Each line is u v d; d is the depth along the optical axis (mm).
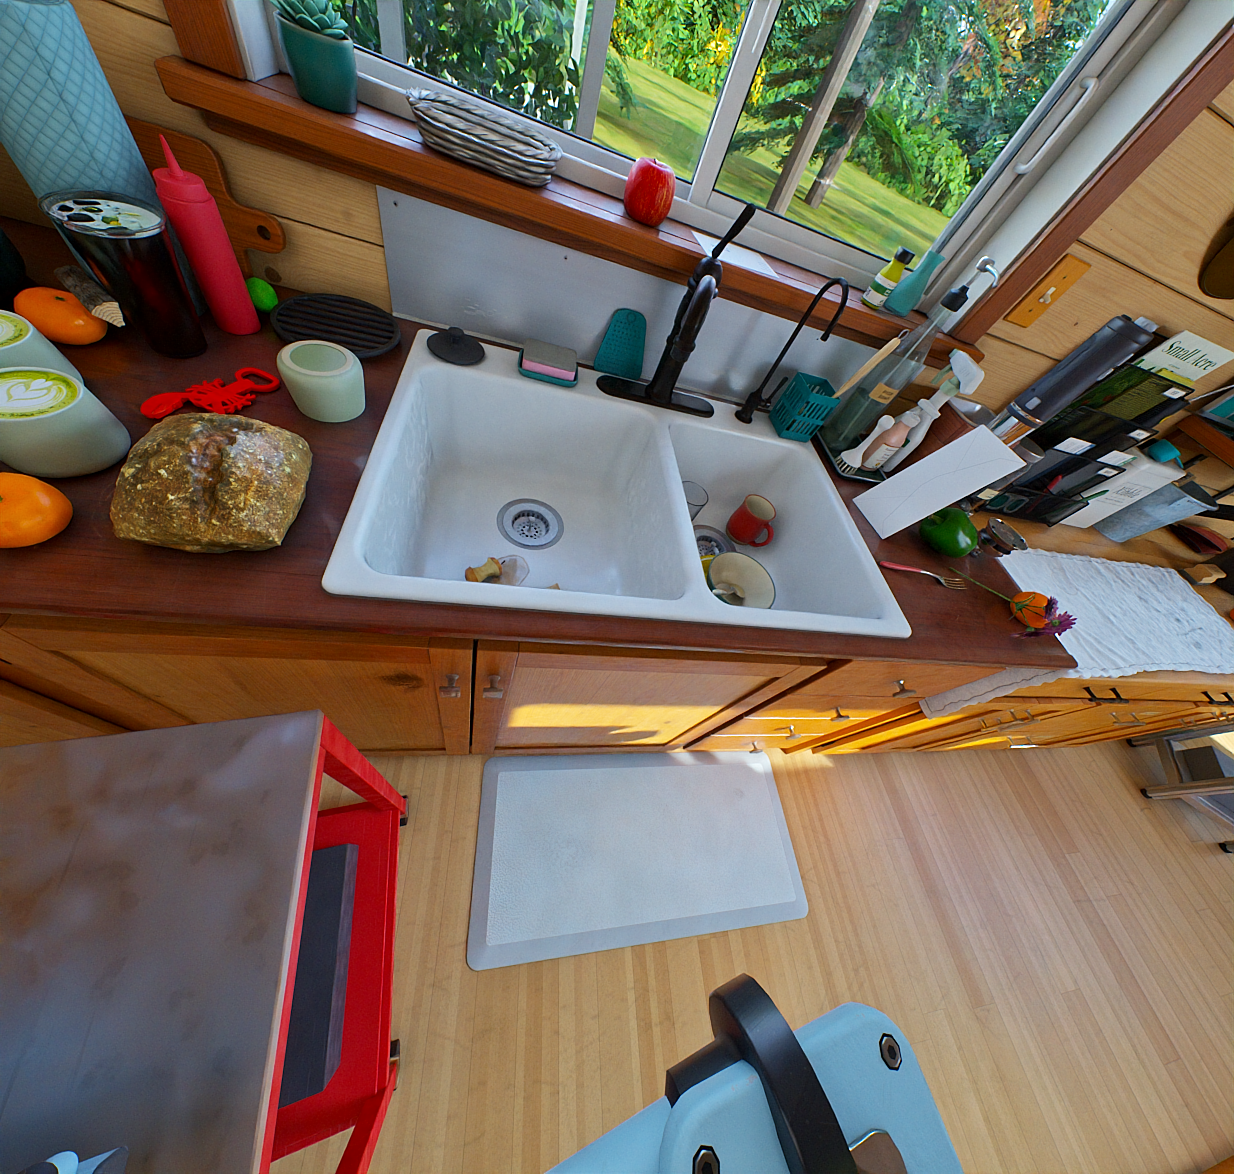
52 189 455
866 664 745
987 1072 1134
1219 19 548
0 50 380
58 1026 276
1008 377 956
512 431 801
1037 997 1281
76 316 493
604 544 838
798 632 598
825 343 853
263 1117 283
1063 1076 1182
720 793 1339
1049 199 709
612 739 1123
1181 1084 1261
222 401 522
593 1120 882
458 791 1143
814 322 805
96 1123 260
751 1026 84
